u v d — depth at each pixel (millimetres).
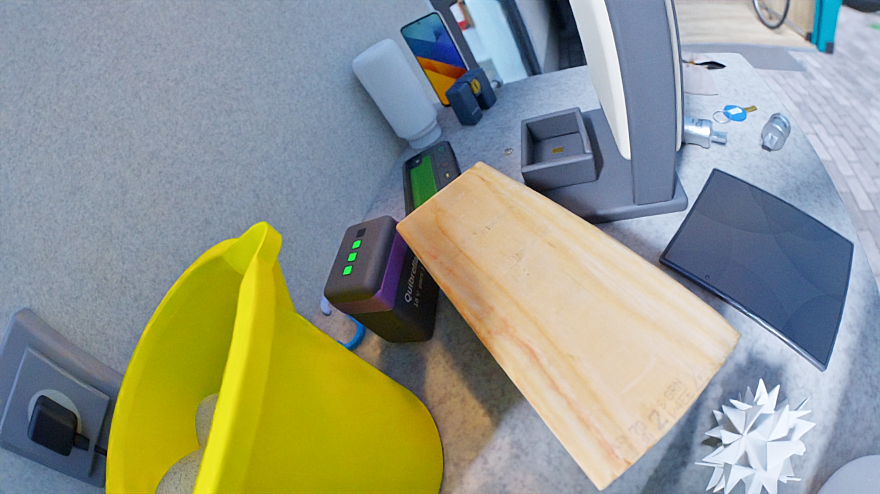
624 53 136
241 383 72
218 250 146
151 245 217
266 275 109
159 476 116
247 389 72
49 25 85
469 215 204
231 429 63
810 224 132
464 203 214
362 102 444
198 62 238
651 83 144
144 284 210
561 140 317
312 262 375
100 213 173
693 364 92
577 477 151
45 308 122
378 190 476
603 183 255
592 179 259
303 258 364
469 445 196
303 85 355
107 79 158
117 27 149
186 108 236
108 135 172
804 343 103
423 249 204
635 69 141
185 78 229
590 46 202
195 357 178
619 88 166
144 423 132
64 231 142
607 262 138
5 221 88
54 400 97
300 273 360
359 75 394
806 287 117
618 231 238
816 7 616
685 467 119
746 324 142
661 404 91
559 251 155
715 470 99
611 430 95
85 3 108
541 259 157
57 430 84
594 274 138
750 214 172
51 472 87
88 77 140
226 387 72
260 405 74
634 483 131
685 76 280
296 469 88
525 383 123
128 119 187
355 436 122
